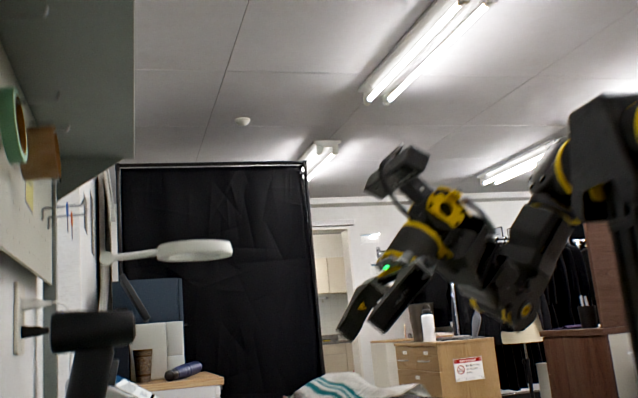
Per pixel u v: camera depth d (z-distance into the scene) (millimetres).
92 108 1178
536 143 5718
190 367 2706
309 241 4027
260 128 4675
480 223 930
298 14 3053
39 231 1223
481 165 6368
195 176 3918
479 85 4180
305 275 3952
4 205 890
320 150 5069
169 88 3806
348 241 7471
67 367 2436
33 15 754
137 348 2804
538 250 980
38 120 1216
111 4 829
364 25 3220
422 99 4353
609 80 4288
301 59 3557
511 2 3110
